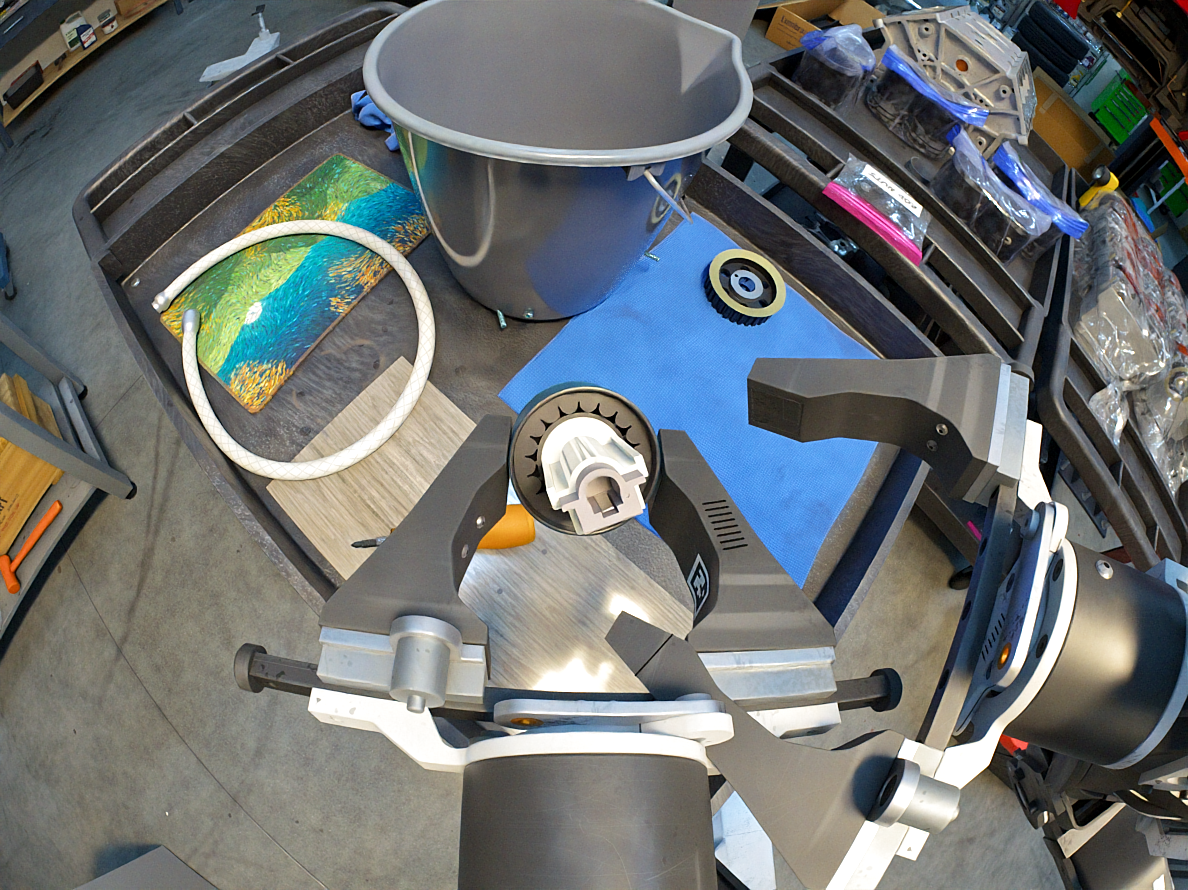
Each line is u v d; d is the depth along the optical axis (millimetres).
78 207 461
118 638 975
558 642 463
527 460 166
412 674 100
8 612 767
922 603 1357
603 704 101
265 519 422
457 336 548
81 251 1301
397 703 111
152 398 1201
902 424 152
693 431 551
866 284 583
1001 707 95
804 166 643
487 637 120
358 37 647
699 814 90
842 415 159
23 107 1332
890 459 583
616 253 441
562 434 169
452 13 377
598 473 125
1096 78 3517
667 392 561
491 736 126
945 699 105
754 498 537
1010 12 3822
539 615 468
